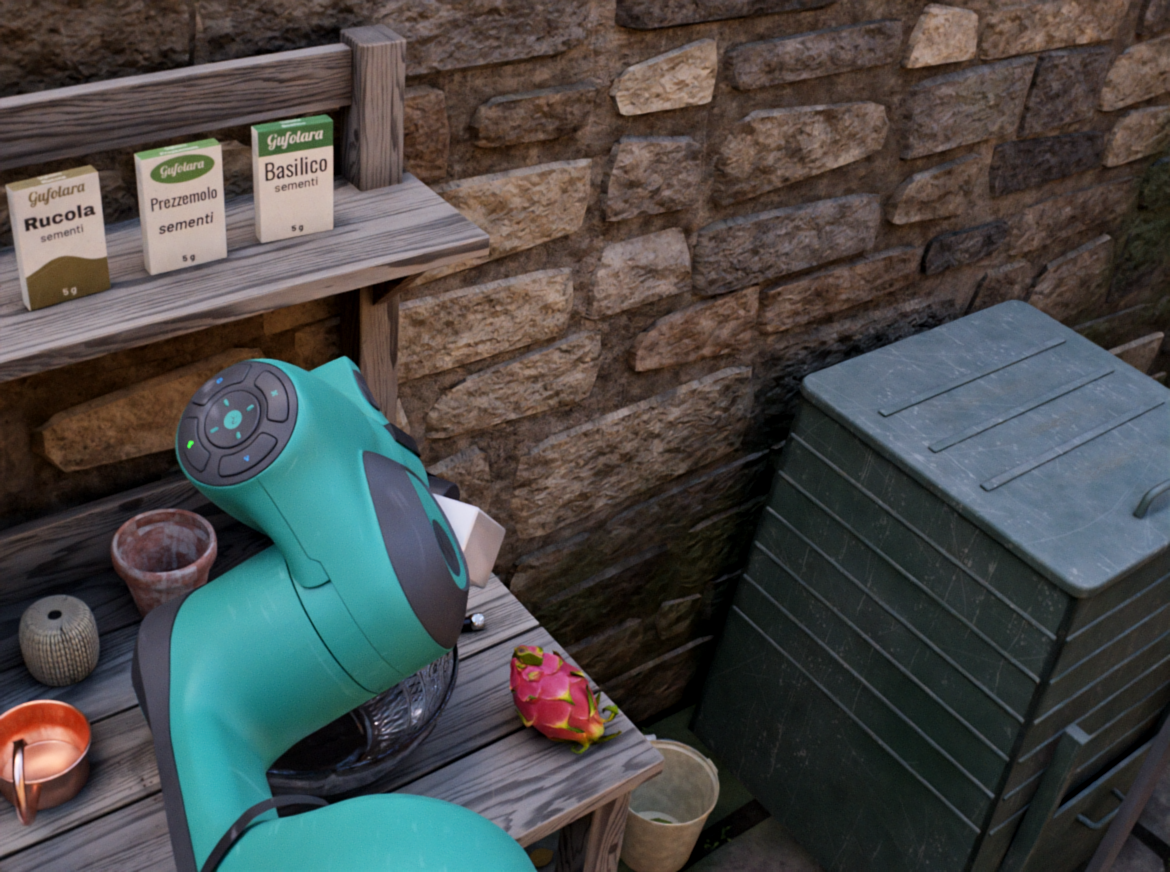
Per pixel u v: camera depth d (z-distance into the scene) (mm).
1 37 1130
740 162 1816
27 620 1299
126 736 1285
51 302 1141
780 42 1740
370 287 1450
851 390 2015
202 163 1172
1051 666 1774
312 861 486
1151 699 2138
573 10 1507
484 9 1432
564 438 1903
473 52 1454
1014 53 2083
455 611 679
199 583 1393
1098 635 1829
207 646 656
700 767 2230
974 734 1909
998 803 1909
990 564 1819
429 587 661
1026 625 1792
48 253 1116
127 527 1401
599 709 1384
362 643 653
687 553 2268
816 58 1798
